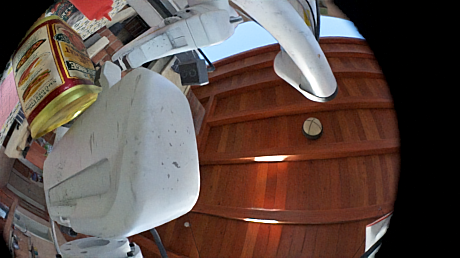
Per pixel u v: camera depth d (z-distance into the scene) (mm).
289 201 1260
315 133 1303
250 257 1196
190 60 222
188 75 238
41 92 58
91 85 99
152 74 60
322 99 299
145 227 55
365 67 1020
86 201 70
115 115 64
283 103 1676
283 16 140
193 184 79
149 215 52
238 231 1407
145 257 1844
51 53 53
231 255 1307
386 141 625
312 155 1233
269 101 1977
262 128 1845
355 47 1195
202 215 1737
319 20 188
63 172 92
